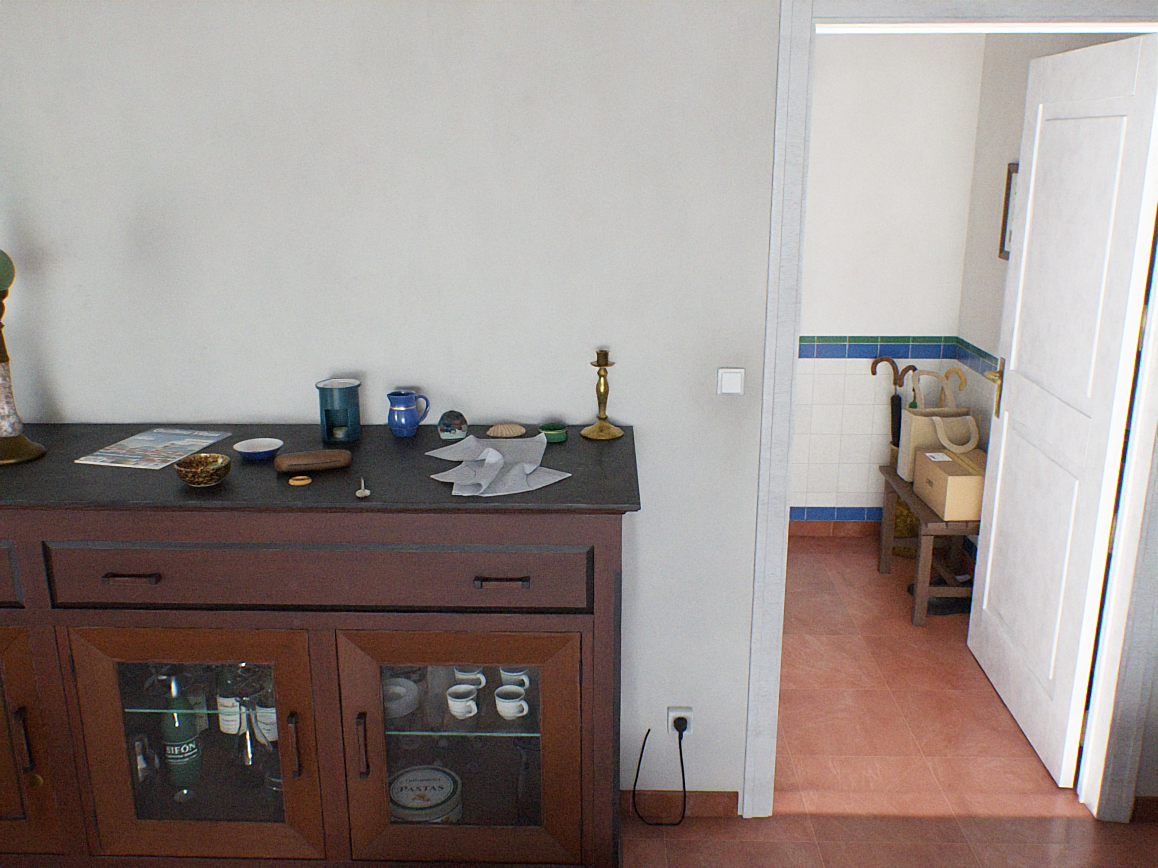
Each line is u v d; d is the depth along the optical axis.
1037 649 3.121
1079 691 2.856
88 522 2.059
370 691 2.153
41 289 2.504
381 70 2.344
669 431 2.552
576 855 2.237
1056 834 2.750
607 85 2.339
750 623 2.685
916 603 3.914
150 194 2.435
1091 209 2.788
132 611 2.109
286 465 2.145
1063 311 2.965
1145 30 2.339
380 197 2.421
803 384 4.667
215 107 2.377
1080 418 2.834
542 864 2.244
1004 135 4.049
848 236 4.487
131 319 2.517
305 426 2.533
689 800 2.819
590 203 2.410
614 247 2.436
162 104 2.379
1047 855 2.668
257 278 2.481
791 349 2.477
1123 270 2.592
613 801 2.194
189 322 2.515
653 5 2.290
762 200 2.396
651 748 2.793
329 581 2.080
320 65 2.345
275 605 2.101
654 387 2.524
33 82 2.374
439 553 2.056
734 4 2.284
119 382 2.561
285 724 2.180
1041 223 3.136
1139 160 2.514
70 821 2.250
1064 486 2.941
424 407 2.555
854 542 4.774
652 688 2.744
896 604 4.130
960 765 3.059
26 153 2.418
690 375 2.513
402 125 2.376
